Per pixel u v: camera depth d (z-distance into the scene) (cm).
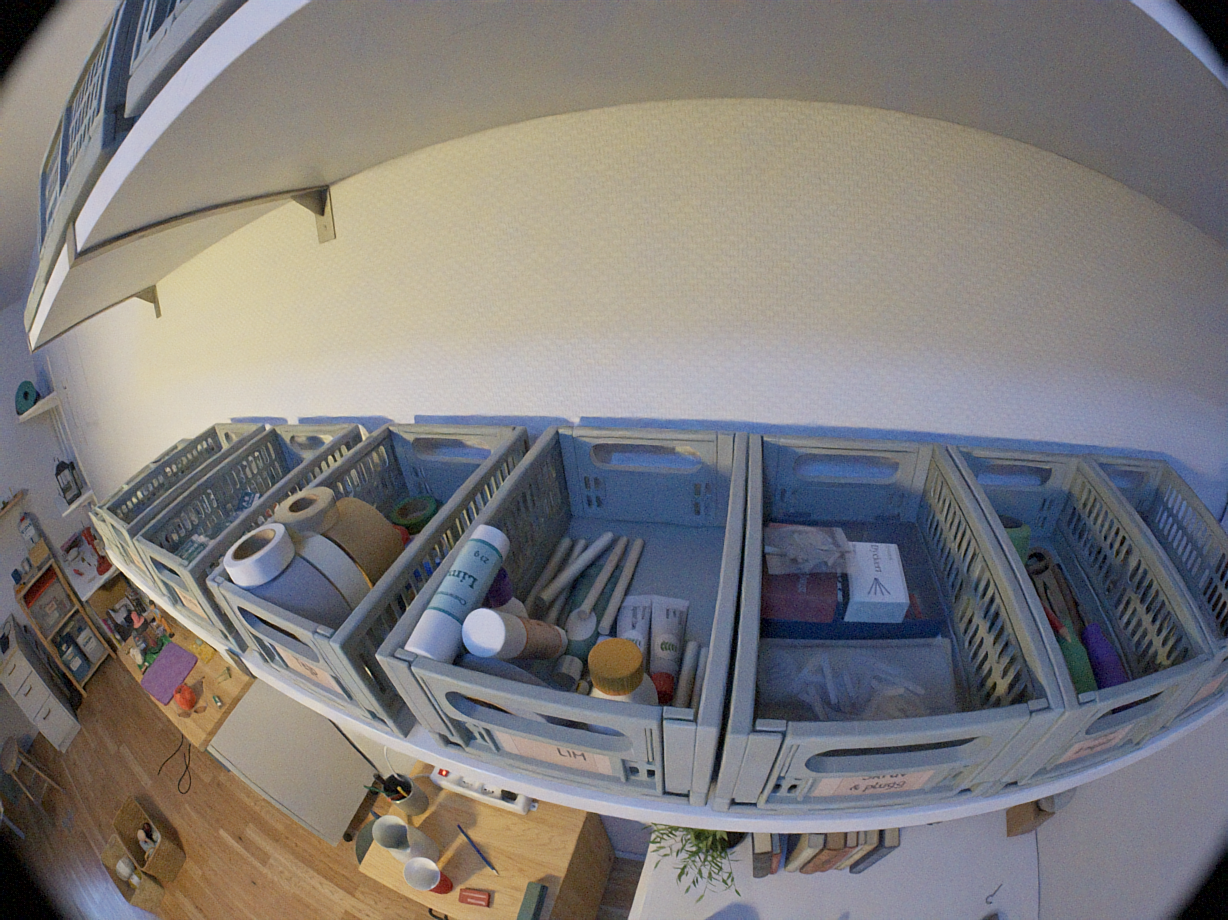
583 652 30.9
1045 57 7.8
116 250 20.4
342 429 49.1
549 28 14.2
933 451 34.7
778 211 33.0
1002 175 25.1
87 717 119.7
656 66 21.1
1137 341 25.7
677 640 31.7
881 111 26.3
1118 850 21.7
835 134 28.5
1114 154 13.8
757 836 58.7
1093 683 17.0
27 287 87.2
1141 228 20.2
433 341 45.9
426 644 21.8
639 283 38.7
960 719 14.8
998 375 33.5
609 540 42.1
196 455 56.3
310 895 91.9
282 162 23.8
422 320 45.0
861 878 60.0
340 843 116.7
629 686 21.4
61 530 154.8
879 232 31.4
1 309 79.6
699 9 12.8
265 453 55.3
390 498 48.4
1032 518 34.0
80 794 70.7
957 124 24.5
